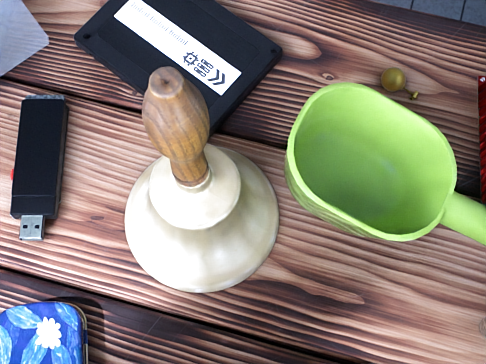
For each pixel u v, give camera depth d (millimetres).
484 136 453
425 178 426
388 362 419
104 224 447
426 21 485
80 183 456
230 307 430
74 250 443
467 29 483
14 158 461
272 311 429
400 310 428
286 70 476
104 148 462
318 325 426
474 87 470
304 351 430
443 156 413
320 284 433
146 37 474
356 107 421
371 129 432
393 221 433
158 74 299
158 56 470
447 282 432
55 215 442
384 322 426
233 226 409
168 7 481
